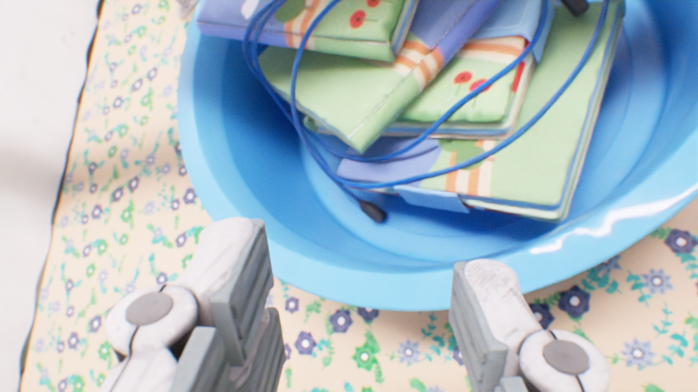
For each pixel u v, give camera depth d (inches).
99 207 20.46
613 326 10.81
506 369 3.51
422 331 12.74
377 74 11.03
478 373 3.59
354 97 11.06
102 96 22.90
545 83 10.77
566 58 10.82
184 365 2.73
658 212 7.31
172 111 20.16
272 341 4.30
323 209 14.71
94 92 23.33
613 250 7.44
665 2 11.52
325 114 11.39
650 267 10.83
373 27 10.30
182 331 2.99
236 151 13.17
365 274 9.17
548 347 3.28
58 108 22.79
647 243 11.00
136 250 18.62
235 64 14.47
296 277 9.88
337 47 10.97
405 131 11.92
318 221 13.36
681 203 7.21
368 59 11.52
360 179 12.46
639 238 7.35
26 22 22.00
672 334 10.27
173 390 2.58
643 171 7.98
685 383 9.91
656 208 7.33
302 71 12.84
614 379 10.50
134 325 2.97
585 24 11.03
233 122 13.76
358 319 13.65
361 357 13.27
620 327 10.75
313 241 11.09
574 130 9.81
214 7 12.57
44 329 19.74
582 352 3.23
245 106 14.46
